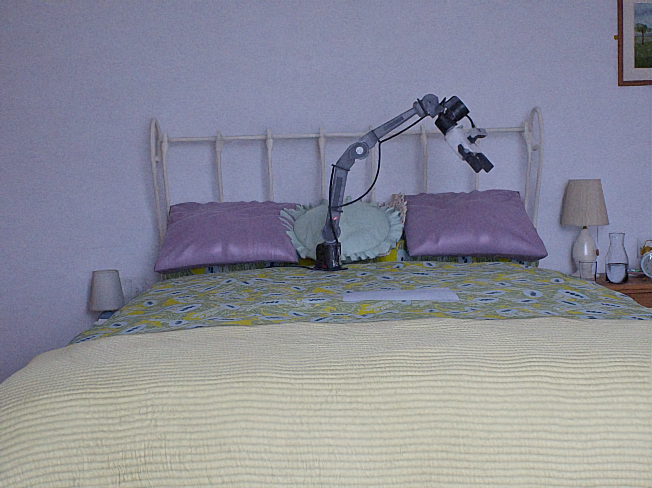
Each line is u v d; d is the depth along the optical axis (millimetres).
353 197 3667
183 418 1480
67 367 1615
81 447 1454
